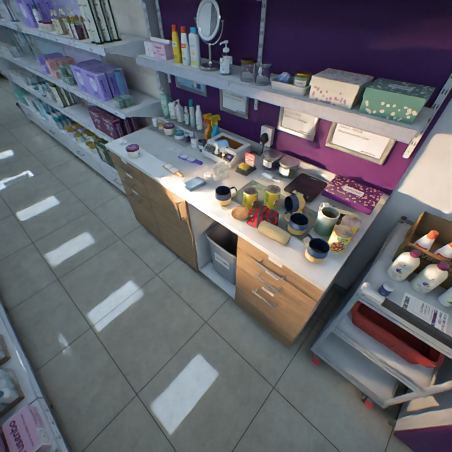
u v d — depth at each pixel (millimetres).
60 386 1498
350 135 1177
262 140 1488
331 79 911
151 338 1682
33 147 3589
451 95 871
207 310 1811
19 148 3578
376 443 1288
